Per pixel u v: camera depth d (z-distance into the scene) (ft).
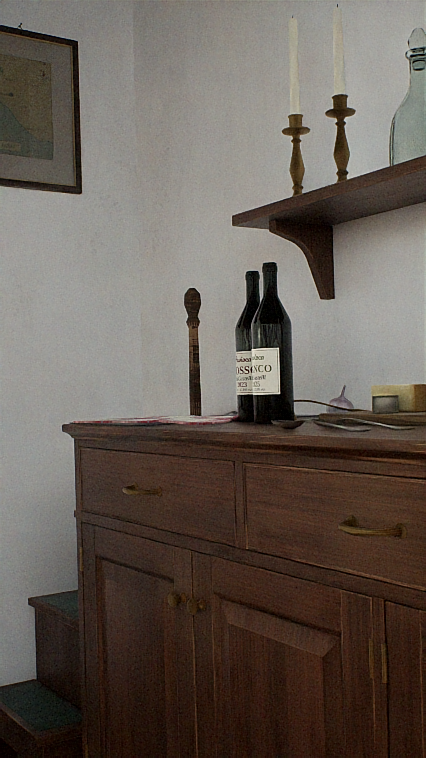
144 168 8.593
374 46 5.938
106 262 8.519
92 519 6.099
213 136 7.578
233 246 7.360
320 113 6.411
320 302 6.451
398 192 5.277
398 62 5.758
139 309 8.707
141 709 5.580
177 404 8.161
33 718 6.847
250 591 4.564
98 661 6.084
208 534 4.885
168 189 8.222
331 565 4.027
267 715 4.468
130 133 8.697
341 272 6.255
